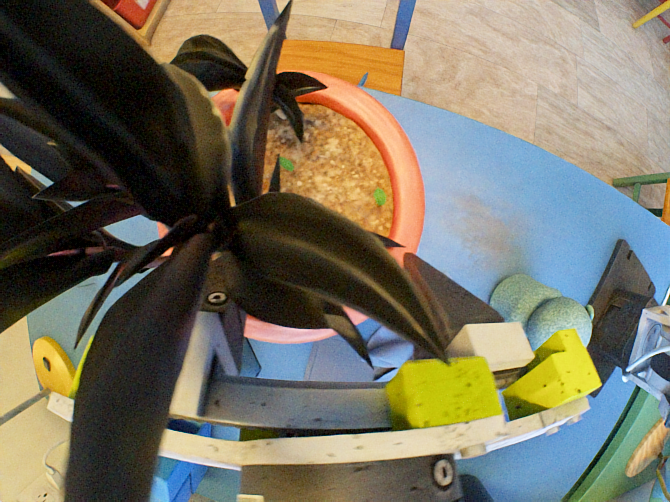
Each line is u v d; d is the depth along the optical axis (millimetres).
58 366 271
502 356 71
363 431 59
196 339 63
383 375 255
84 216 56
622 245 228
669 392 111
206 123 68
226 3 886
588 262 242
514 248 246
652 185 849
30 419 256
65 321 284
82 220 56
